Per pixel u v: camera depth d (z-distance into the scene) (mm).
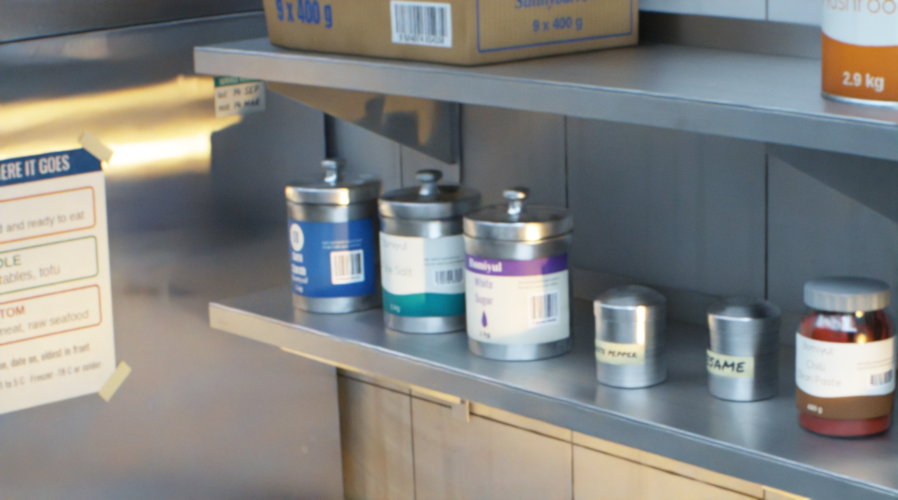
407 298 2106
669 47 2035
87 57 2221
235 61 2131
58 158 2226
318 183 2192
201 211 2387
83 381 2321
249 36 2375
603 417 1839
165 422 2420
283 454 2564
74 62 2211
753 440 1739
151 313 2369
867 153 1541
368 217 2194
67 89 2213
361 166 2503
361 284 2210
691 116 1667
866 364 1711
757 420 1795
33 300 2246
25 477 2294
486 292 1987
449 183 2386
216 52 2154
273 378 2524
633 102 1712
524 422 2392
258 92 2403
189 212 2374
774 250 2037
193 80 2333
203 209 2388
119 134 2278
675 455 1782
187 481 2464
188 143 2350
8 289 2219
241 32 2365
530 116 2253
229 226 2421
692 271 2129
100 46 2230
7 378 2245
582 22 1984
